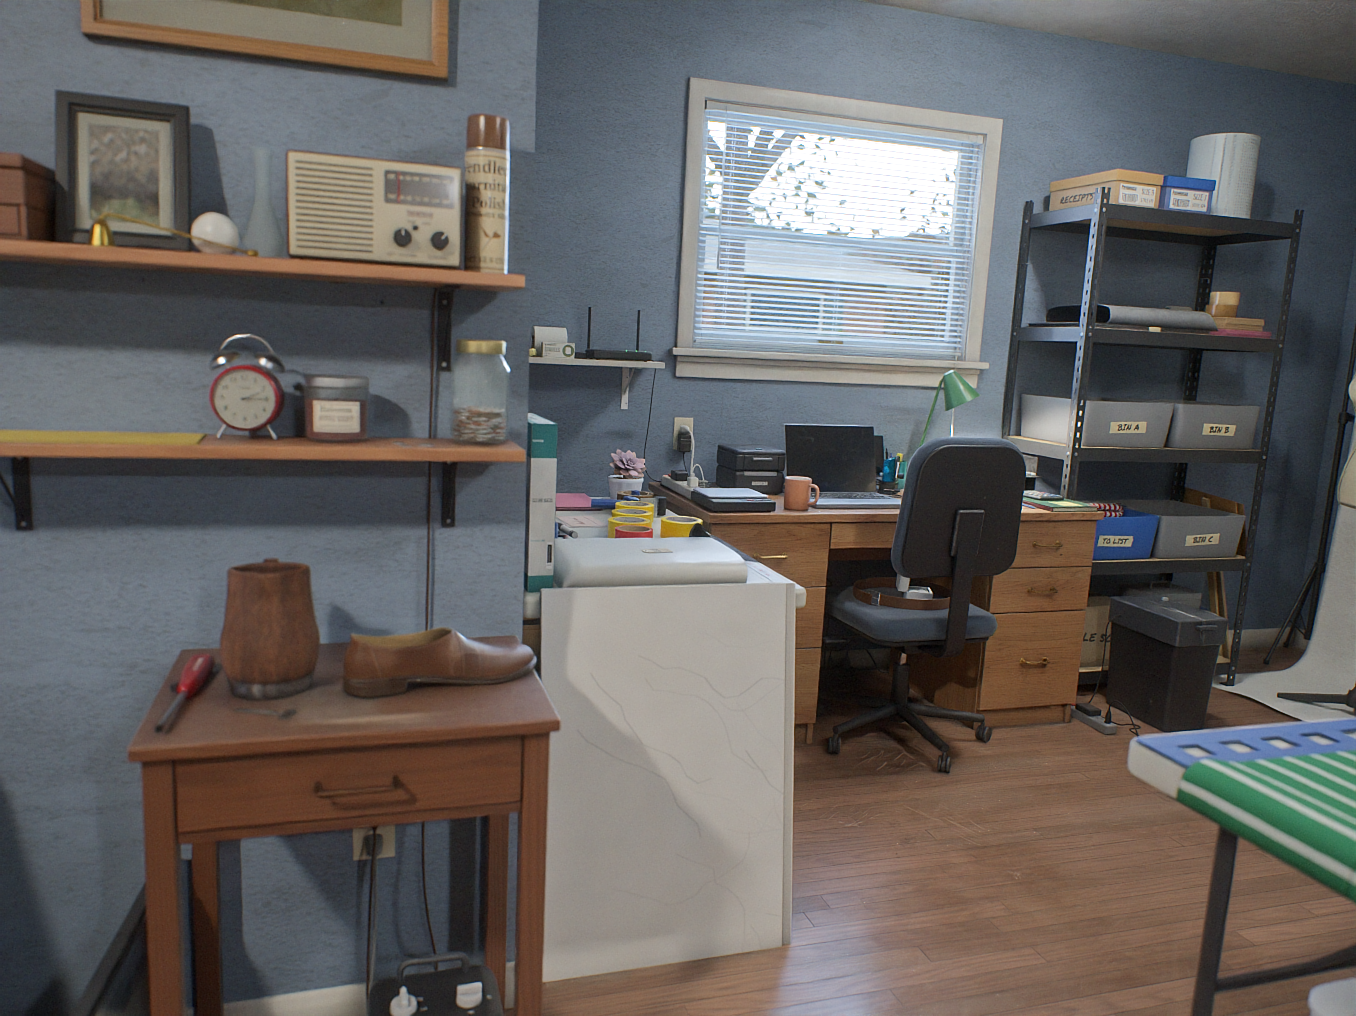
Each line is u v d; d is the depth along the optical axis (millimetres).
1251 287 4174
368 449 1450
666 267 3411
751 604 2026
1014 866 2454
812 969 2006
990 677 3303
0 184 1251
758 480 3295
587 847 1940
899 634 2928
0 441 1314
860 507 3116
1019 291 3800
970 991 1961
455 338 1625
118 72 1422
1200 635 3351
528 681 1494
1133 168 3902
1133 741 1322
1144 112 3873
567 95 3216
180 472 1536
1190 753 1288
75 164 1360
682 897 2004
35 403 1462
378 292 1578
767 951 2058
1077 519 3282
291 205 1370
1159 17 3474
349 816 1303
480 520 1688
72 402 1476
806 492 3019
